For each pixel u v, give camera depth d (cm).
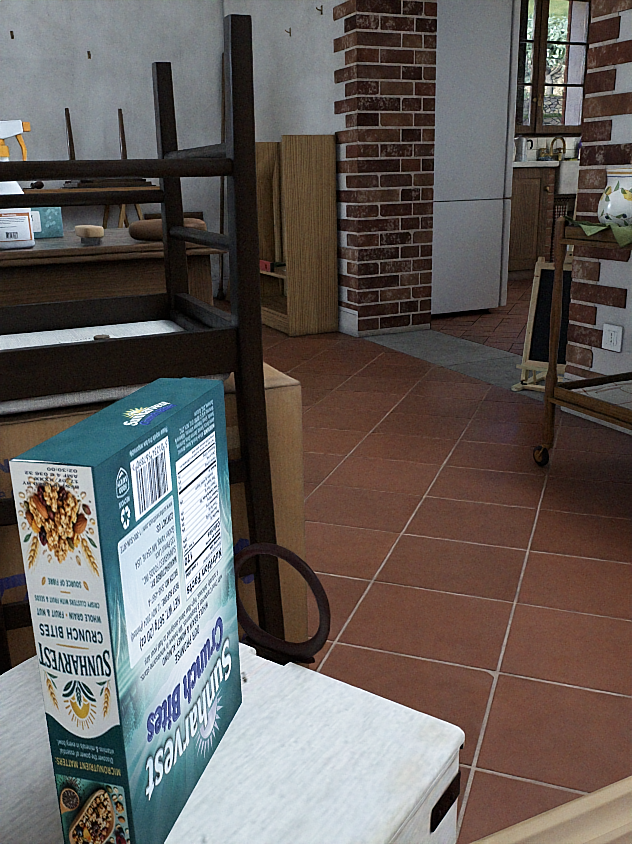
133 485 49.2
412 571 175.9
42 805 60.6
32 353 96.8
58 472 45.2
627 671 139.1
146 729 52.9
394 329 439.5
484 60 444.1
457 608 160.6
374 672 140.7
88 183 474.9
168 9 530.1
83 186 474.0
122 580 48.5
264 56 492.4
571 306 280.0
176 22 534.3
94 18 513.4
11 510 99.3
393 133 408.5
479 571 175.2
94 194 131.5
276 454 117.9
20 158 516.7
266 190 491.0
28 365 97.0
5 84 502.3
